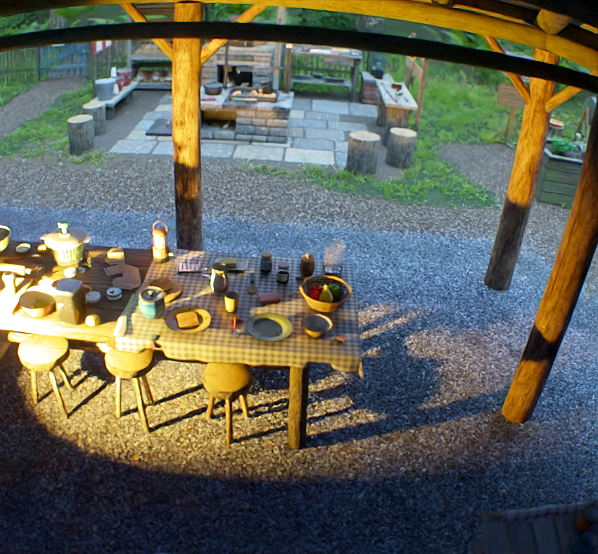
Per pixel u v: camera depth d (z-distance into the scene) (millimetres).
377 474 2985
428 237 5366
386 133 7415
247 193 5910
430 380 3663
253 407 3364
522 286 4751
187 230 4451
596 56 3208
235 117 7543
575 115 10868
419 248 5169
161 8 8988
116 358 2933
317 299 3017
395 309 4328
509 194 4282
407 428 3303
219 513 2697
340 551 2550
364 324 4149
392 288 4583
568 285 2819
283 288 3106
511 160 7592
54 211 5342
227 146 7078
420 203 6021
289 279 3186
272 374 3623
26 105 8649
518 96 7767
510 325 4249
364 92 9220
